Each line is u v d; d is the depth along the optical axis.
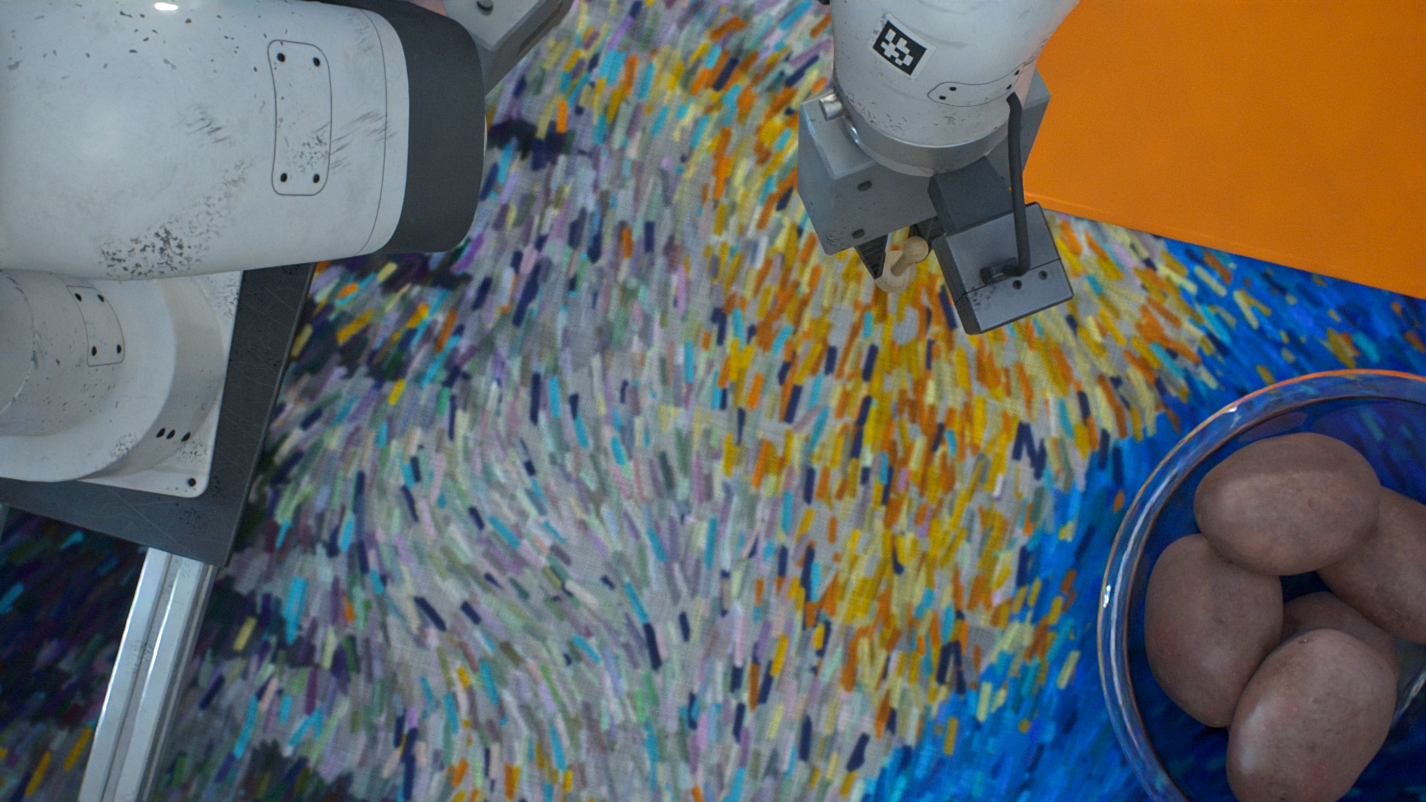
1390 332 0.815
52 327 0.622
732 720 0.808
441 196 0.460
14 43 0.362
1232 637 0.733
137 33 0.366
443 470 0.813
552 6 0.590
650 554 0.811
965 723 0.808
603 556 0.811
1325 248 0.815
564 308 0.816
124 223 0.371
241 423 0.777
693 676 0.809
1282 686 0.699
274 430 0.813
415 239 0.465
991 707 0.808
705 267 0.816
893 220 0.679
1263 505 0.710
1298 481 0.716
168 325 0.704
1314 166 0.816
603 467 0.813
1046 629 0.809
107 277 0.393
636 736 0.808
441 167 0.456
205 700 0.808
